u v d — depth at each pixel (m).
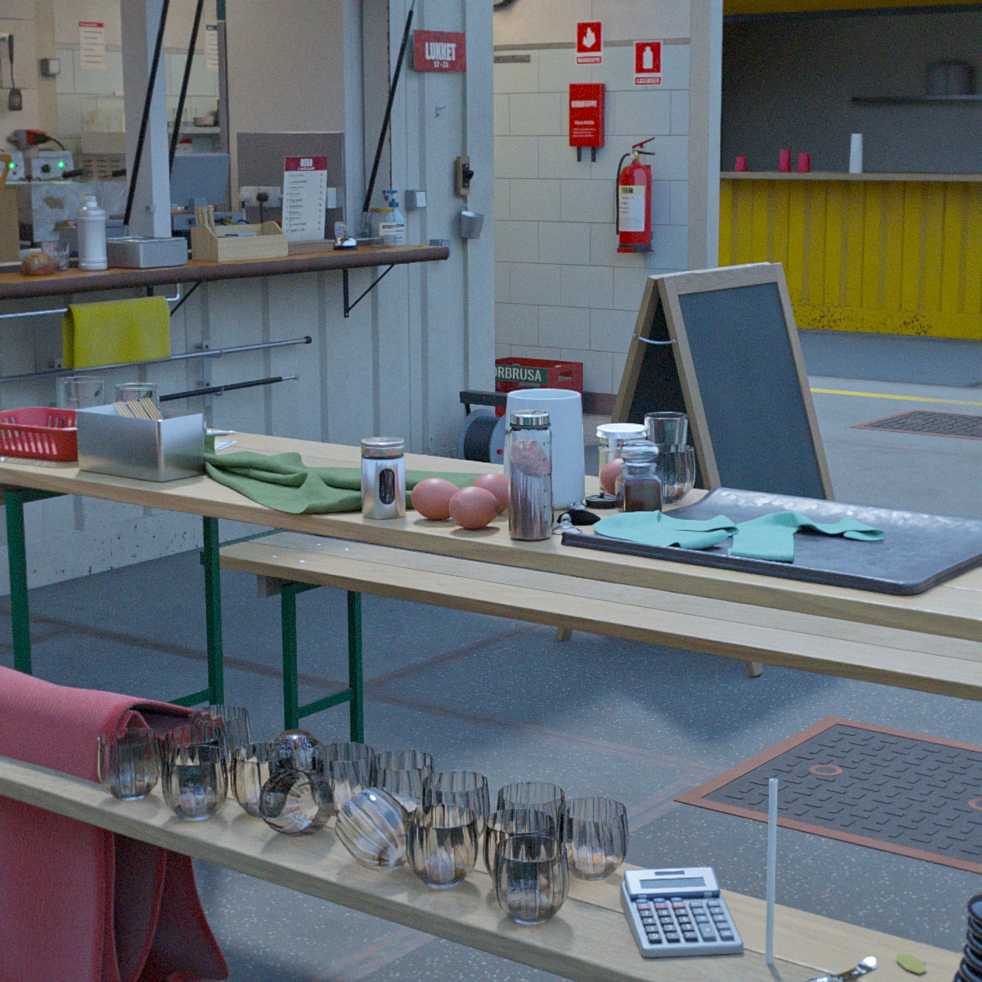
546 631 5.038
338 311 6.501
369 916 3.206
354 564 3.740
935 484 7.112
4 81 8.276
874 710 4.335
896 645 3.129
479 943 2.030
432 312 6.917
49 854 2.570
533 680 4.587
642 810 3.702
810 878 3.360
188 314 5.959
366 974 2.984
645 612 3.354
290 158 6.033
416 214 6.810
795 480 4.918
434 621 5.148
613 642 4.926
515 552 2.502
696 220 8.449
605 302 8.810
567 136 8.797
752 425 4.795
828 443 8.062
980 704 4.376
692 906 2.020
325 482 2.913
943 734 4.159
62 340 5.562
